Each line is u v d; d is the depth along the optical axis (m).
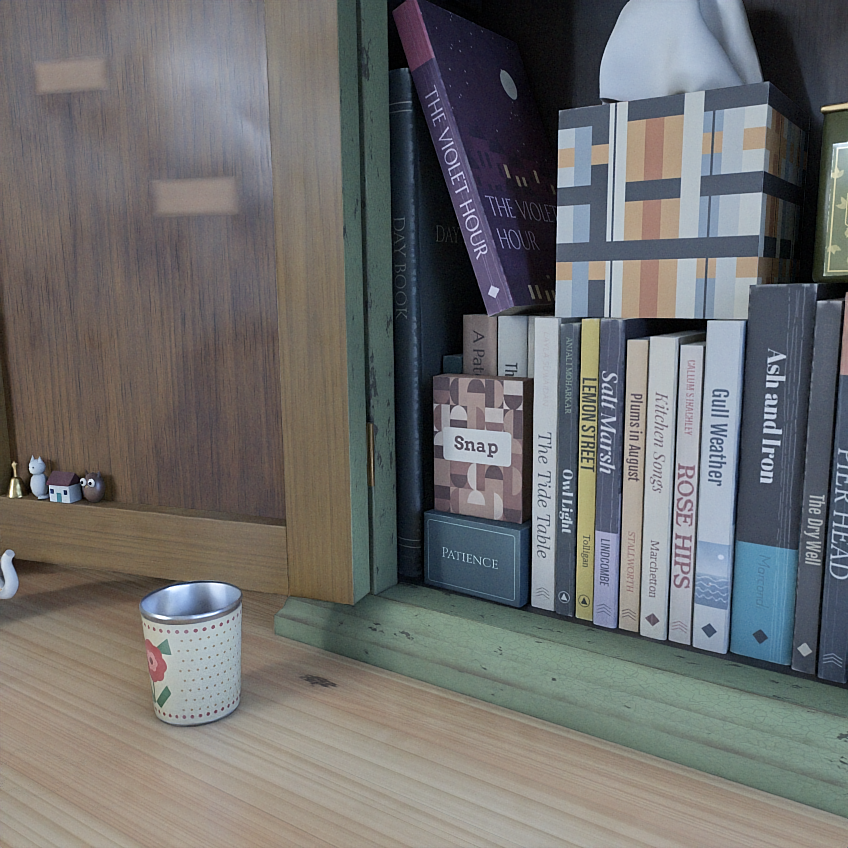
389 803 0.386
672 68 0.462
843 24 0.500
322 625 0.548
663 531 0.458
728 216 0.439
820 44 0.508
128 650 0.552
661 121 0.451
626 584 0.478
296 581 0.525
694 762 0.410
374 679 0.507
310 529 0.515
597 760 0.419
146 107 0.526
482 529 0.524
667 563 0.460
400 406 0.557
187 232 0.531
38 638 0.573
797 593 0.425
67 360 0.583
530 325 0.523
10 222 0.581
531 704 0.461
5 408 0.611
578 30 0.592
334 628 0.542
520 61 0.605
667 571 0.461
